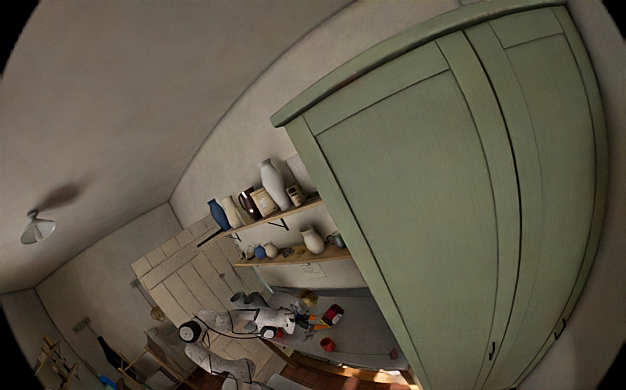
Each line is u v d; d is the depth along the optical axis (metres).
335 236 1.022
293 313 0.789
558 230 0.193
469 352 0.418
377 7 0.585
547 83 0.134
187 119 0.955
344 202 0.413
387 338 0.855
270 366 1.525
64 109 0.194
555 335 0.185
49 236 0.398
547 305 0.226
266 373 1.447
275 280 1.799
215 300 1.461
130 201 1.401
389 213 0.382
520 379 0.307
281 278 1.725
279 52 0.839
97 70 0.232
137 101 0.513
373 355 0.786
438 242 0.352
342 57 0.766
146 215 2.214
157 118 0.728
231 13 0.429
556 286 0.205
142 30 0.260
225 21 0.452
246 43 0.640
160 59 0.423
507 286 0.288
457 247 0.335
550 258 0.214
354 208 0.415
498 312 0.317
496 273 0.302
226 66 0.725
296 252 1.259
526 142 0.197
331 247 1.124
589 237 0.128
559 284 0.199
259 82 1.010
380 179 0.363
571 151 0.141
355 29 0.678
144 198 1.659
